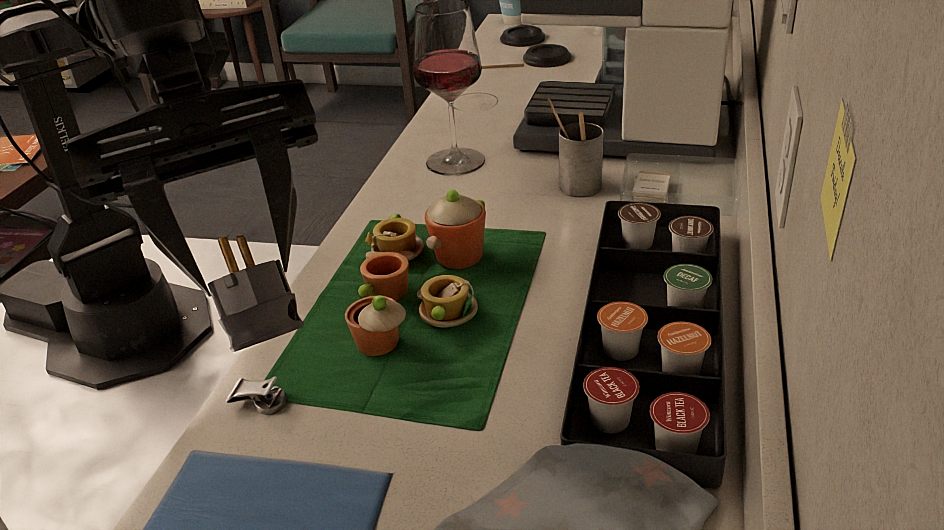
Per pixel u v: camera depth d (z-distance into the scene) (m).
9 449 0.922
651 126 1.169
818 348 0.541
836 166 0.527
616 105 1.303
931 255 0.320
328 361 0.872
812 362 0.558
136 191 0.485
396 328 0.865
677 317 0.860
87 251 0.996
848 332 0.455
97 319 0.996
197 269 0.491
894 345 0.361
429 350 0.876
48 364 1.030
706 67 1.100
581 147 1.085
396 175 1.217
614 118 1.263
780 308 0.744
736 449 0.736
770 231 0.877
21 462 0.904
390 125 3.554
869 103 0.453
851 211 0.475
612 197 1.123
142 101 3.974
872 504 0.374
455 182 1.187
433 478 0.731
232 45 3.830
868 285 0.418
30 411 0.973
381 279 0.922
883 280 0.389
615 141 1.200
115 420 0.950
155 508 0.723
